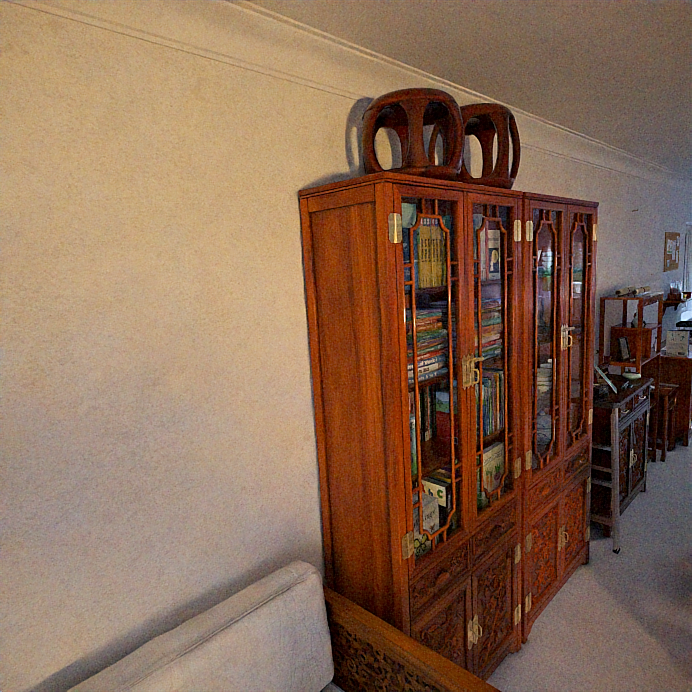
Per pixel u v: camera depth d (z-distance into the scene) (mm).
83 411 1271
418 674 1452
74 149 1212
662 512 3529
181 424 1468
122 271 1315
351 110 1867
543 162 3063
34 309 1177
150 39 1314
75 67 1201
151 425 1403
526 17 1568
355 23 1543
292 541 1816
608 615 2561
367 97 1902
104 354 1298
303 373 1793
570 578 2870
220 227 1512
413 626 1707
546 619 2558
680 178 5230
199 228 1463
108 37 1248
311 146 1742
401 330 1538
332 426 1775
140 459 1387
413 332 1596
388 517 1647
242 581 1668
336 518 1840
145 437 1393
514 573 2259
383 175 1423
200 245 1469
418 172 1640
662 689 2114
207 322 1504
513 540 2225
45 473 1220
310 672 1576
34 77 1143
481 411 1941
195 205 1448
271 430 1709
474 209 2159
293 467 1793
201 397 1508
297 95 1682
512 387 2118
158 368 1405
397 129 1910
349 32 1601
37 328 1184
